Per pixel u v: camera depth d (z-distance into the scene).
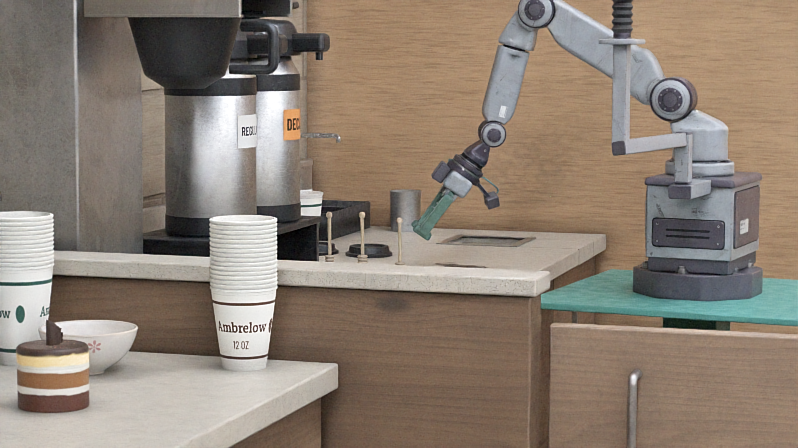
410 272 2.674
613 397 2.632
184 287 2.779
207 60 2.996
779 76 4.335
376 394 2.711
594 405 2.640
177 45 2.975
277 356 2.748
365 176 4.640
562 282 4.150
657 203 3.547
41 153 3.010
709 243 3.510
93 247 3.054
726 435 2.592
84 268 2.809
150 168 3.829
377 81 4.608
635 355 2.617
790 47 4.321
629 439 2.589
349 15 4.612
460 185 3.679
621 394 2.628
